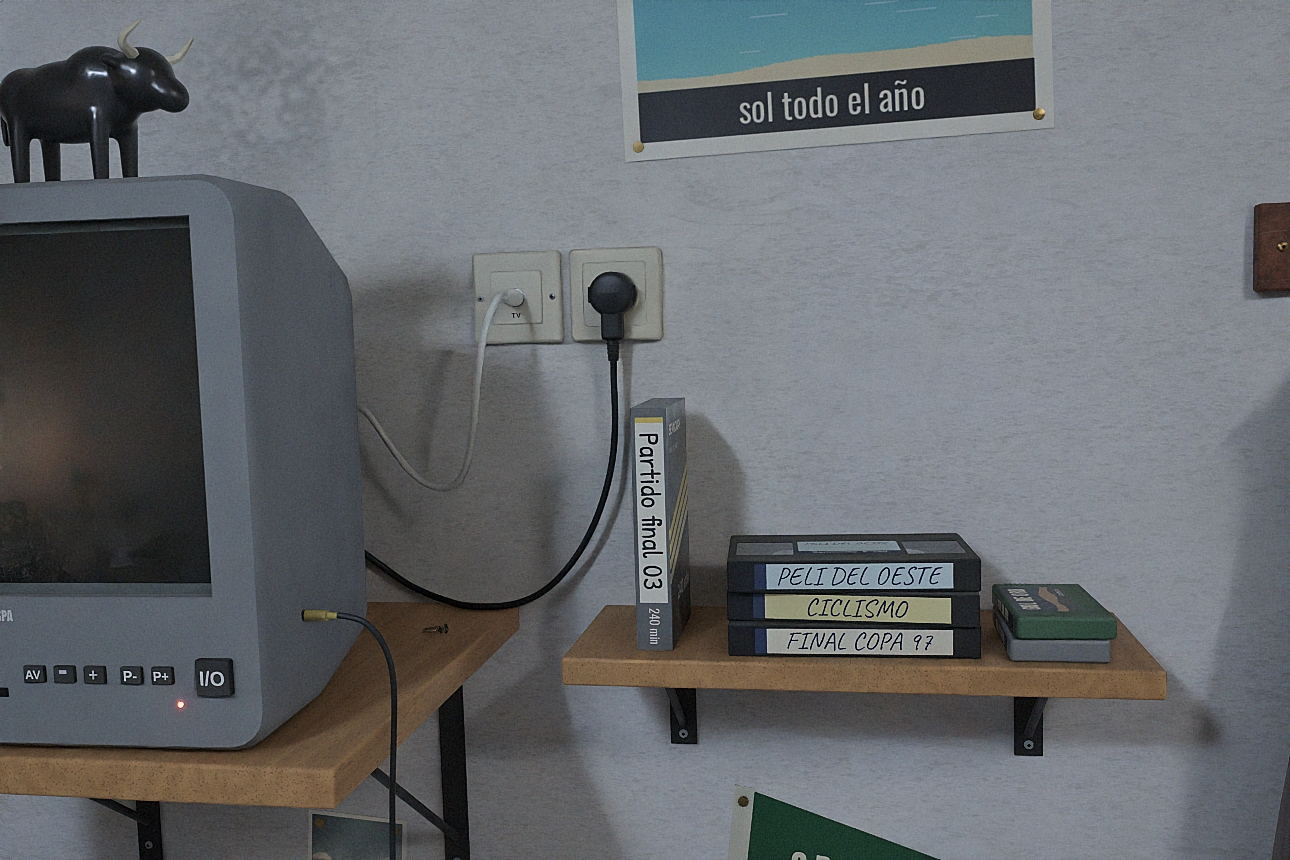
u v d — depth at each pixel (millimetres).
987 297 980
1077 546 985
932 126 974
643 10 1006
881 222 989
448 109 1045
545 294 1036
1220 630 972
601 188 1027
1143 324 961
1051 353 975
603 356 1040
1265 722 972
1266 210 923
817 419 1013
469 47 1036
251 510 686
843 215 994
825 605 874
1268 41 926
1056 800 1007
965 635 859
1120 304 962
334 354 821
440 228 1056
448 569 1083
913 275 989
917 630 863
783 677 865
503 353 1056
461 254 1054
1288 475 952
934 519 1003
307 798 686
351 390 865
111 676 708
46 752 724
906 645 865
